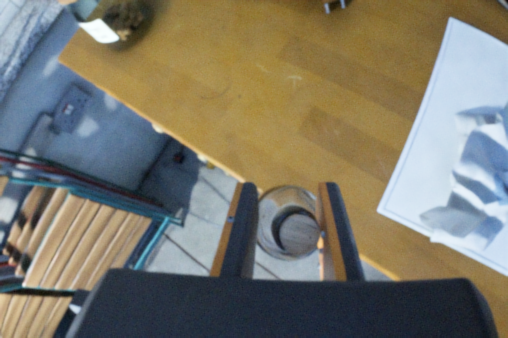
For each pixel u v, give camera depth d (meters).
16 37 0.634
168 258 1.290
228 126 0.373
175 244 1.301
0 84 0.601
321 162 0.331
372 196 0.307
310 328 0.053
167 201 1.356
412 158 0.303
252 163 0.353
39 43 0.668
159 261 1.299
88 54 0.486
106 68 0.462
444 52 0.316
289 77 0.366
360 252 0.298
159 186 1.386
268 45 0.385
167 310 0.059
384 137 0.318
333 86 0.347
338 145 0.330
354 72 0.344
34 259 0.778
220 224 1.261
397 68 0.331
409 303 0.054
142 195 1.250
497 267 0.251
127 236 1.026
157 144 1.368
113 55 0.465
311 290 0.060
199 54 0.413
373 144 0.319
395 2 0.350
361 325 0.052
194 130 0.385
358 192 0.312
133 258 1.338
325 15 0.373
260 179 0.346
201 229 1.280
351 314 0.054
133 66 0.444
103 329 0.056
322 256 0.104
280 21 0.390
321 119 0.342
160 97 0.414
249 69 0.384
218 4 0.428
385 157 0.313
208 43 0.414
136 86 0.432
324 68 0.356
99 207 0.942
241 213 0.104
